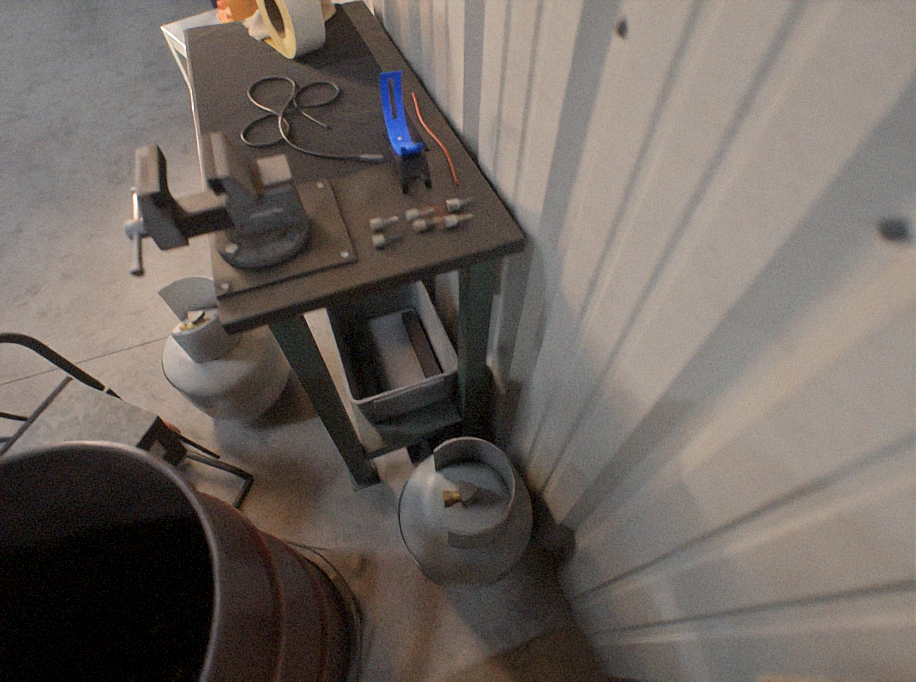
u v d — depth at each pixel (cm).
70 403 95.3
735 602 51.5
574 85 51.6
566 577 111.9
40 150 232.3
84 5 331.5
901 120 25.3
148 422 97.4
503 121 70.4
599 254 56.0
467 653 112.2
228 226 64.4
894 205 28.1
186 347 115.1
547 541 119.5
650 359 52.7
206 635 90.7
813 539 38.7
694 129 37.5
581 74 50.3
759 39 30.5
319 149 83.0
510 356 100.8
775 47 29.9
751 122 33.2
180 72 274.7
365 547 126.0
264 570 66.0
